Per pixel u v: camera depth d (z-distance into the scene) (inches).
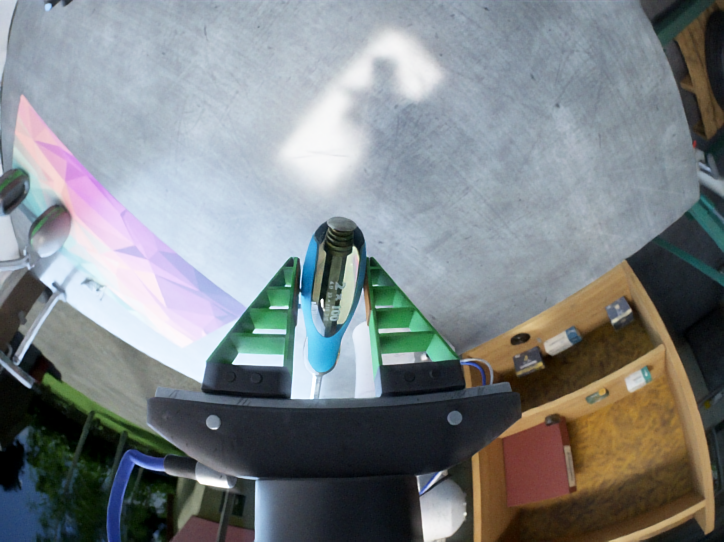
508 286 18.40
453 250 16.81
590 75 8.93
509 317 20.61
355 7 8.85
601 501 23.36
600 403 31.62
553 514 27.98
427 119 11.95
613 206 13.21
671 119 8.66
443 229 15.89
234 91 11.54
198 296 22.21
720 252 45.96
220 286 21.01
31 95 9.85
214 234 17.56
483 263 17.26
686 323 70.89
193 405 3.73
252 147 13.50
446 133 12.28
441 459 3.43
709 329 61.59
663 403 24.36
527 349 46.30
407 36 9.54
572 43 8.19
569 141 11.39
